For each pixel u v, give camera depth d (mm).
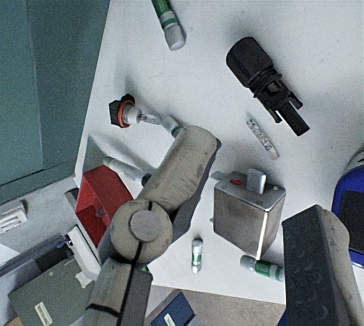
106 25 230
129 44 216
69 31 208
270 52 129
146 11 184
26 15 179
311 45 113
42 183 508
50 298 2216
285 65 126
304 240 67
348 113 114
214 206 176
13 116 271
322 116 123
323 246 61
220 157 190
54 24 194
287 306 61
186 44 168
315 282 57
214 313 2435
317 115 124
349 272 58
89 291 2386
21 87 239
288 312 59
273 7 119
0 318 2298
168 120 204
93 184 344
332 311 50
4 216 569
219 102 168
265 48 130
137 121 229
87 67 263
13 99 248
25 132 312
